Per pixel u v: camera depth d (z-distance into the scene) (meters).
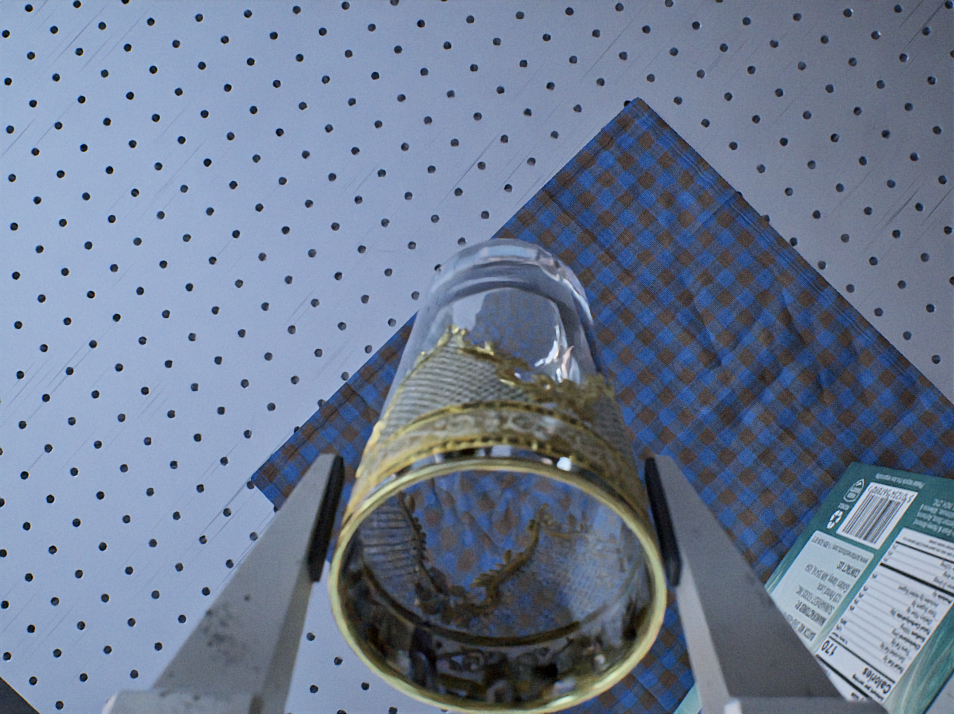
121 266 0.553
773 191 0.544
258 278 0.550
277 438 0.543
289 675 0.140
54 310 0.552
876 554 0.433
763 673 0.125
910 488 0.446
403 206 0.550
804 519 0.530
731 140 0.546
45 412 0.549
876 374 0.534
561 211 0.545
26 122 0.560
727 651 0.129
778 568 0.525
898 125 0.544
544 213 0.546
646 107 0.548
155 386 0.548
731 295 0.540
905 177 0.542
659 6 0.553
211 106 0.557
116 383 0.548
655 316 0.540
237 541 0.540
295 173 0.553
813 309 0.538
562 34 0.554
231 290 0.550
